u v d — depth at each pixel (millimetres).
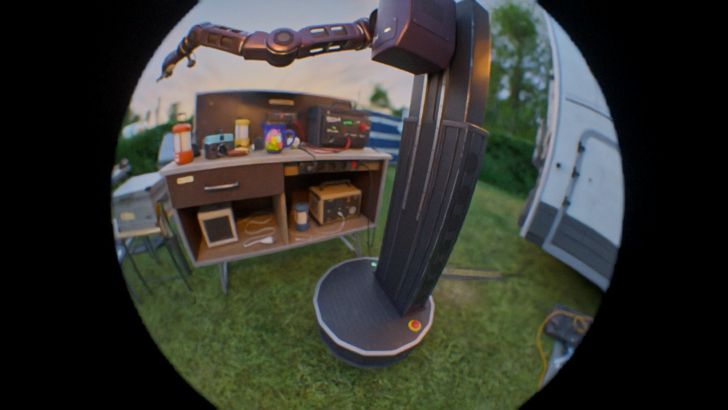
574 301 655
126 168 354
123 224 267
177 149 396
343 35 344
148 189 374
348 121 914
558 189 723
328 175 1307
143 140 1256
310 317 747
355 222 1122
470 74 305
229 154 559
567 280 919
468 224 1947
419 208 506
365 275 783
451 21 258
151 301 368
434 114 432
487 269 1198
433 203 459
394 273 648
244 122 745
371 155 881
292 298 830
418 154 502
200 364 294
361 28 360
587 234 520
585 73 307
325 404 359
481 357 543
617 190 290
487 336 655
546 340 483
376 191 1076
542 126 1131
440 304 901
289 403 323
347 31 348
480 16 240
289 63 345
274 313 708
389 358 461
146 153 1384
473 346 597
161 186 495
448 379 467
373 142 3766
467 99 329
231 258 638
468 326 738
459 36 295
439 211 444
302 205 906
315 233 949
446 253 513
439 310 859
